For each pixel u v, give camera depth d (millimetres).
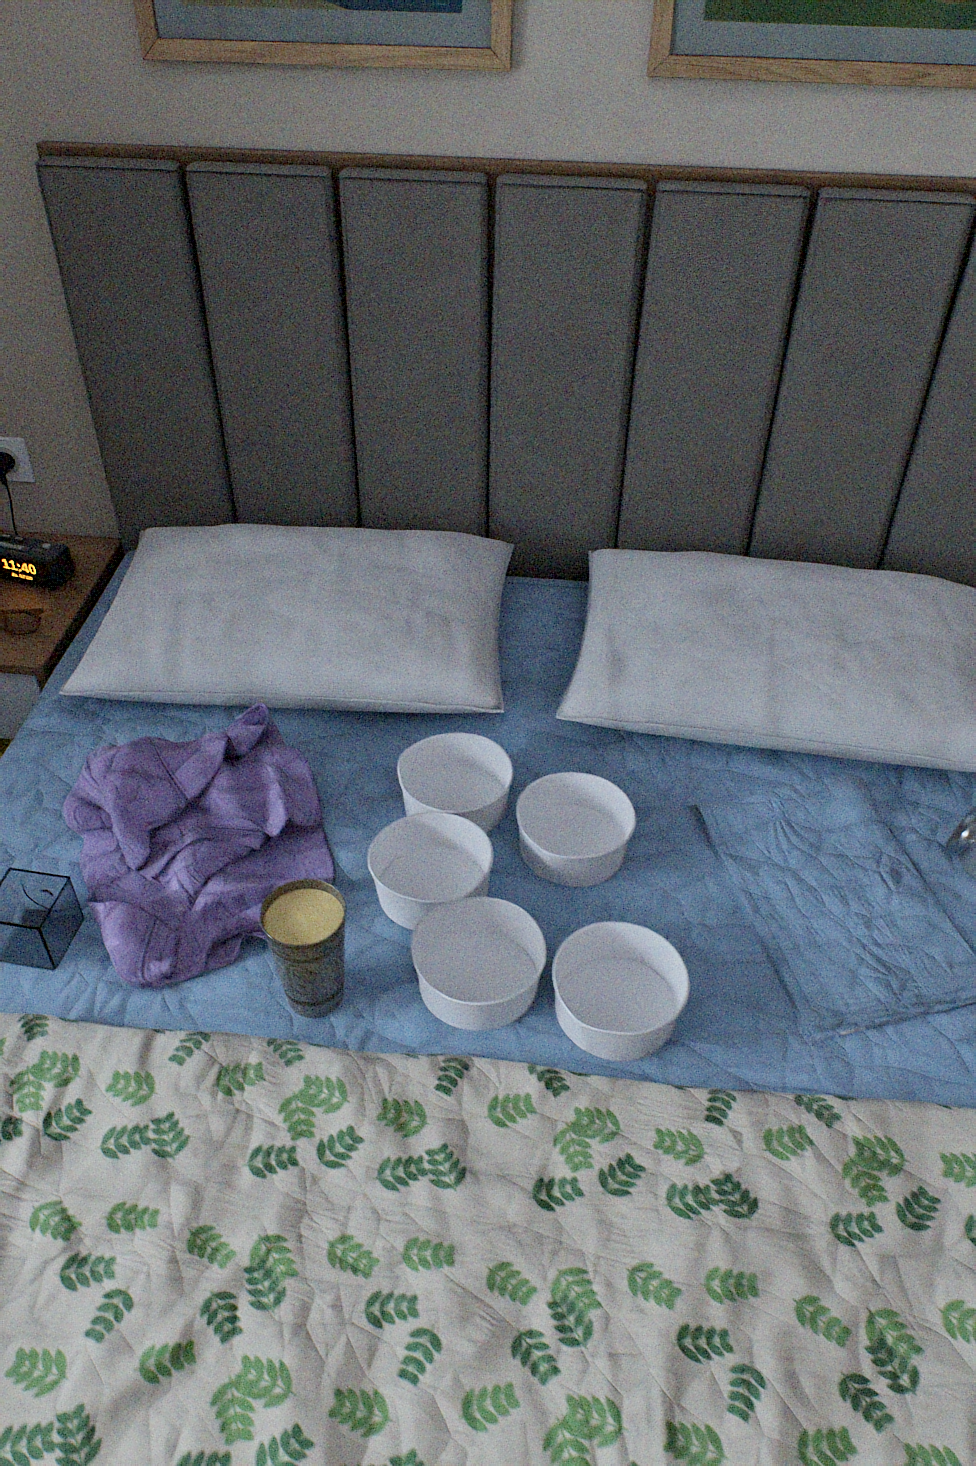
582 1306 1007
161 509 1964
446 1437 936
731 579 1689
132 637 1617
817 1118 1153
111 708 1668
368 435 1833
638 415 1764
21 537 1956
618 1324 998
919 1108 1165
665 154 1575
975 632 1653
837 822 1499
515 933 1345
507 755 1510
